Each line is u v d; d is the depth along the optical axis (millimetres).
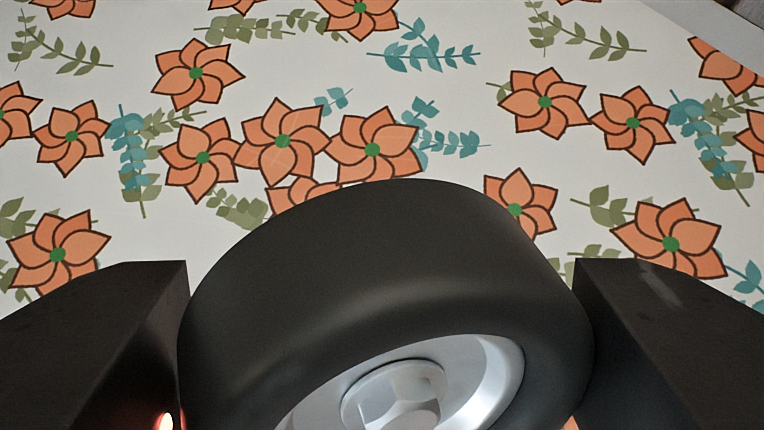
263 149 477
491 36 512
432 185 80
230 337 69
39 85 510
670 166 457
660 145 465
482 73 497
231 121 489
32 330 76
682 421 61
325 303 64
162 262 94
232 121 489
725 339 73
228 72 508
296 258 70
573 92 487
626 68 494
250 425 67
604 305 82
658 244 433
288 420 78
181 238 450
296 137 480
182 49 519
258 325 67
